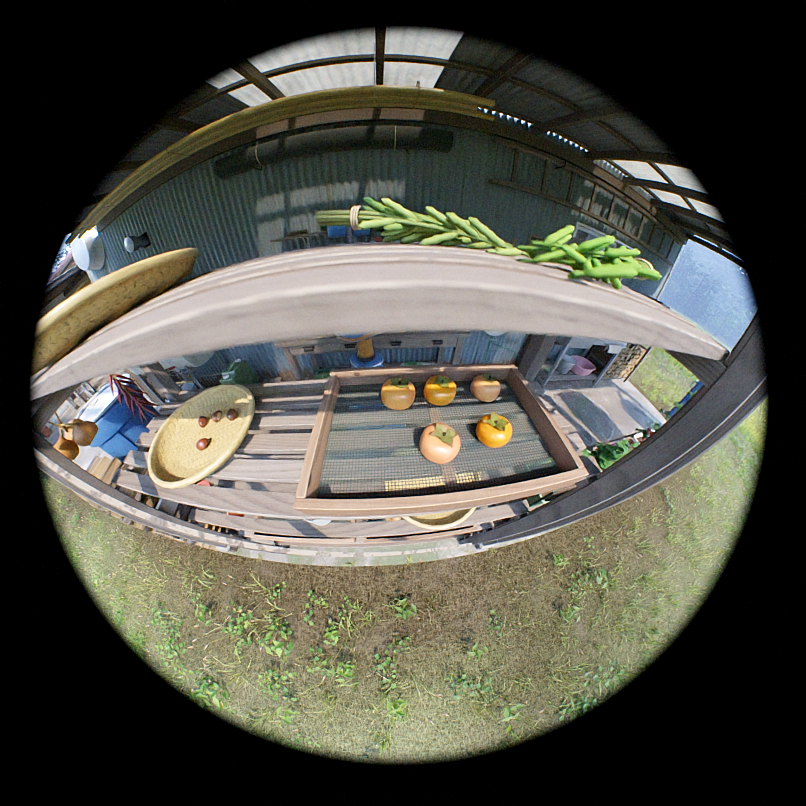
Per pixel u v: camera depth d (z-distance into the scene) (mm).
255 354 1994
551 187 1011
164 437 324
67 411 1642
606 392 2132
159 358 55
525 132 704
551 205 1112
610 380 2339
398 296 54
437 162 957
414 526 521
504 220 1254
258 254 1301
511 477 311
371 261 97
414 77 414
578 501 322
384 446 363
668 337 66
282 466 331
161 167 349
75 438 159
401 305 56
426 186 1091
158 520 205
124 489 254
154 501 584
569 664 438
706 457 1127
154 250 964
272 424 402
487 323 62
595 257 127
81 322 66
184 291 99
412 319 60
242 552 963
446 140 758
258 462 333
